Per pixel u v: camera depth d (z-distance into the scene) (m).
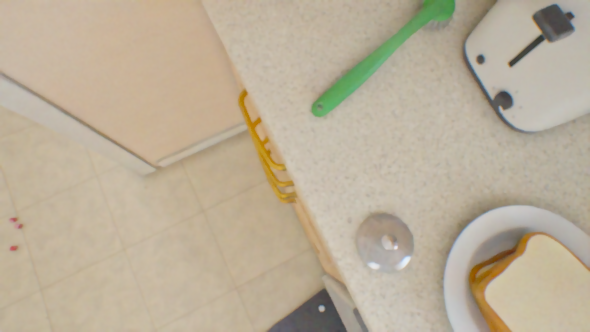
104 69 0.762
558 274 0.383
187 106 1.066
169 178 1.366
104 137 0.992
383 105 0.474
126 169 1.371
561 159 0.461
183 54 0.841
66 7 0.590
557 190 0.450
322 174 0.449
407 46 0.497
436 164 0.455
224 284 1.275
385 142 0.461
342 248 0.426
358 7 0.511
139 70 0.819
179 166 1.379
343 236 0.430
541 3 0.349
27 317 1.235
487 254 0.424
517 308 0.373
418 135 0.465
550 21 0.322
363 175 0.449
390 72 0.486
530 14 0.363
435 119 0.471
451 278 0.402
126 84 0.842
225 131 1.356
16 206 1.326
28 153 1.378
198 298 1.261
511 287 0.378
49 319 1.234
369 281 0.418
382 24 0.505
